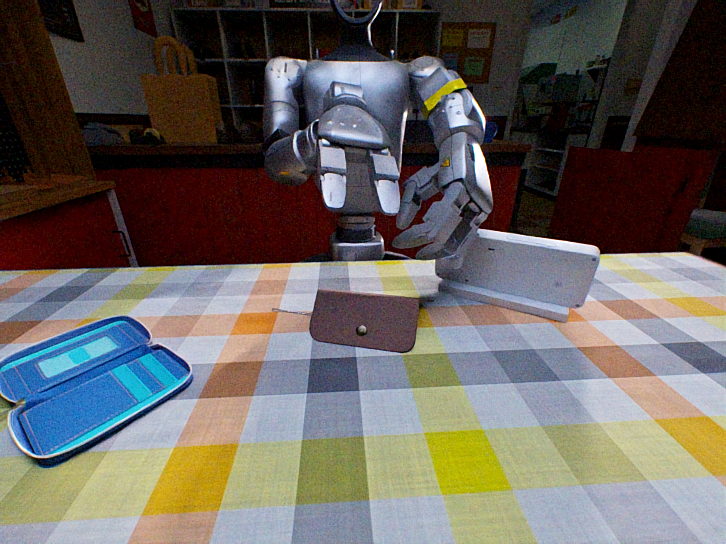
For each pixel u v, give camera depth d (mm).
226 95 3184
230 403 286
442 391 298
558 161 4955
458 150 347
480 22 3026
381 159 356
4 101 1322
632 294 463
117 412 271
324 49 2873
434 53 2895
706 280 503
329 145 360
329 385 305
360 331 360
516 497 214
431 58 629
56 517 204
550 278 399
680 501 212
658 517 203
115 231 1513
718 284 491
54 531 197
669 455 241
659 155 1876
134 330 380
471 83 3248
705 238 1794
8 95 1315
